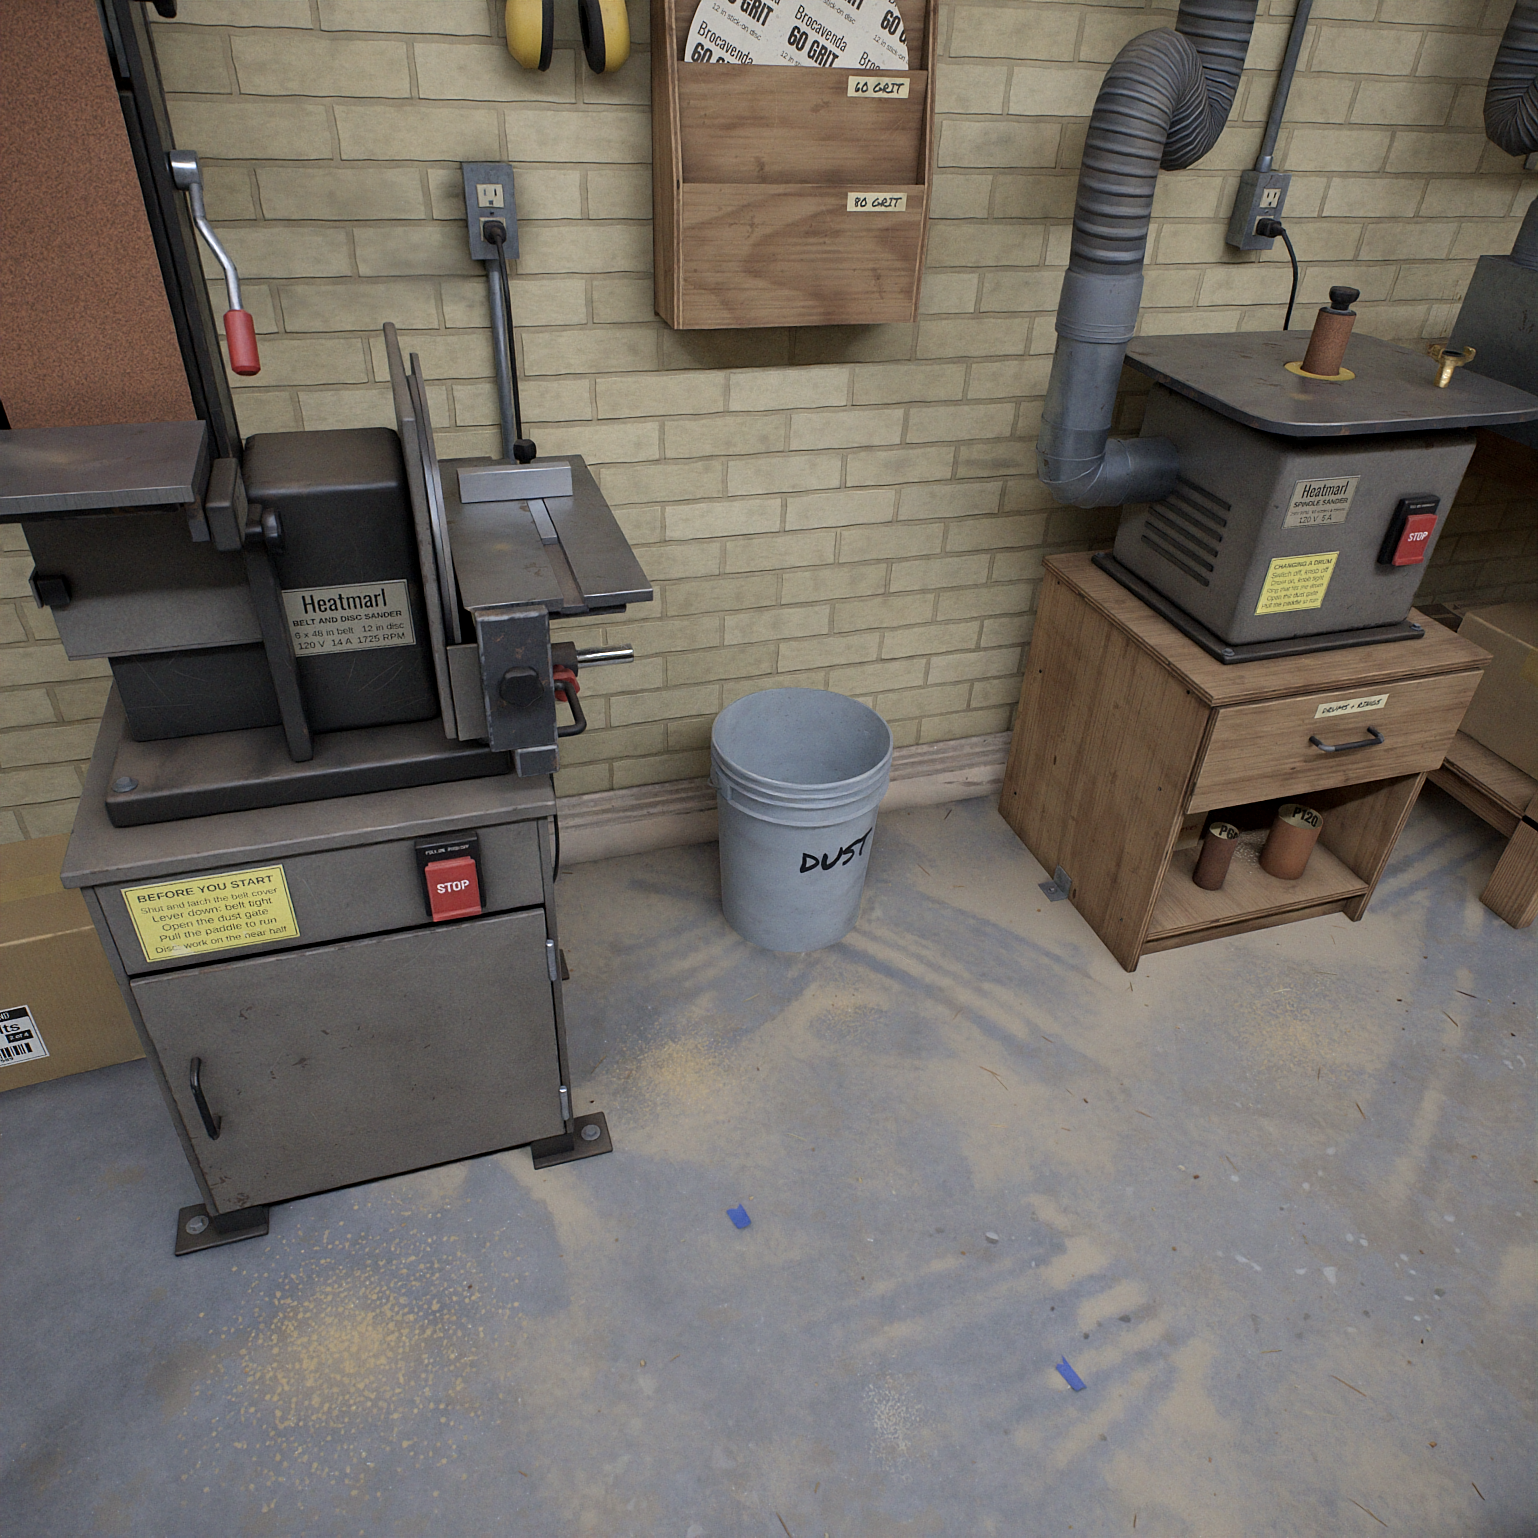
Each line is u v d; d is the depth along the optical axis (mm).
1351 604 1736
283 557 1123
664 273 1545
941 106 1603
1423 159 1892
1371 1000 1926
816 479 1864
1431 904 2144
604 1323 1401
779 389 1759
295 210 1428
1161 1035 1837
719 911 2028
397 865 1230
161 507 950
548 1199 1537
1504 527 2446
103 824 1167
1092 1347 1406
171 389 1044
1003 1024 1839
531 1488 1245
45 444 991
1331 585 1700
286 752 1218
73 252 963
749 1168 1593
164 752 1207
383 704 1245
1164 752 1761
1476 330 1816
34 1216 1479
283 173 1402
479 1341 1375
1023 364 1867
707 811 2149
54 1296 1394
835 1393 1345
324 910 1233
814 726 1994
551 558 1213
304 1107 1367
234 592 1142
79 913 1575
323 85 1366
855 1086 1721
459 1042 1388
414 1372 1341
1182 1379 1379
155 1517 1204
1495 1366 1412
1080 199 1512
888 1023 1829
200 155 1366
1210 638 1736
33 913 1572
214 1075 1296
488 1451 1273
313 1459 1258
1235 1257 1518
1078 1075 1760
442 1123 1458
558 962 1383
